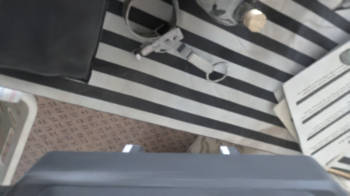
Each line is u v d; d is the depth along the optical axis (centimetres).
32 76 39.8
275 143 60.7
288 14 47.9
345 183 166.3
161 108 48.4
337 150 66.1
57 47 34.5
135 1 39.6
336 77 55.8
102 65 42.1
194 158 14.5
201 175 13.0
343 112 60.9
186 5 41.9
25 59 34.9
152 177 12.9
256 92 53.1
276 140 60.4
